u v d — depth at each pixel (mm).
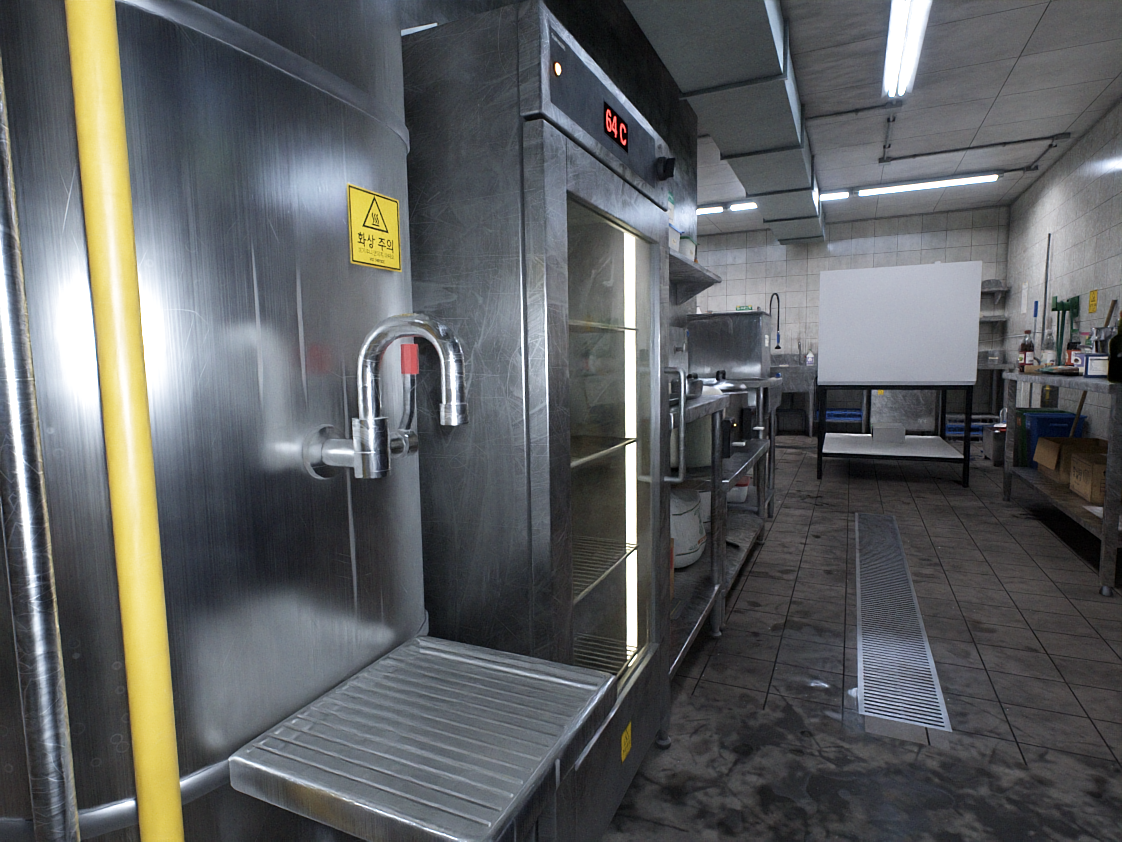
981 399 7285
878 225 7546
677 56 2890
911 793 1402
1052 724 1655
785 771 1483
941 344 4545
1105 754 1529
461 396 545
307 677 611
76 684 469
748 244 8183
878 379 4731
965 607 2424
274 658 576
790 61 3403
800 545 3252
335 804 477
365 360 577
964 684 1861
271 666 573
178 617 504
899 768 1488
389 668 699
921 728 1646
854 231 7659
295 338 586
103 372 408
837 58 3489
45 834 361
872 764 1504
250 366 545
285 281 575
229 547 534
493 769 532
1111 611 2366
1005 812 1341
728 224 7784
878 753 1545
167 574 497
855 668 1966
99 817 478
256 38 536
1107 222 4274
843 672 1942
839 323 4800
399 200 734
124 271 408
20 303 339
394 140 721
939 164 5472
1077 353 3677
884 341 4690
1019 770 1475
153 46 472
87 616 468
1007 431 4101
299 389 592
